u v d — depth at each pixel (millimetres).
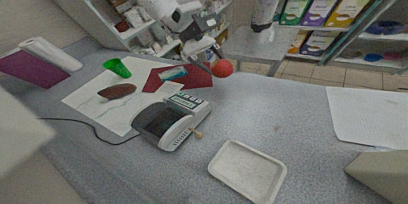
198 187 309
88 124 466
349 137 317
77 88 653
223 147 331
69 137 464
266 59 747
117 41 784
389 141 300
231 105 437
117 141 424
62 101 605
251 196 263
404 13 1121
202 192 302
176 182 323
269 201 253
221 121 406
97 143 432
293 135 345
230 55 841
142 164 365
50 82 690
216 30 1673
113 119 484
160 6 314
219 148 357
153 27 1109
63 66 725
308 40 1407
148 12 336
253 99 437
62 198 233
